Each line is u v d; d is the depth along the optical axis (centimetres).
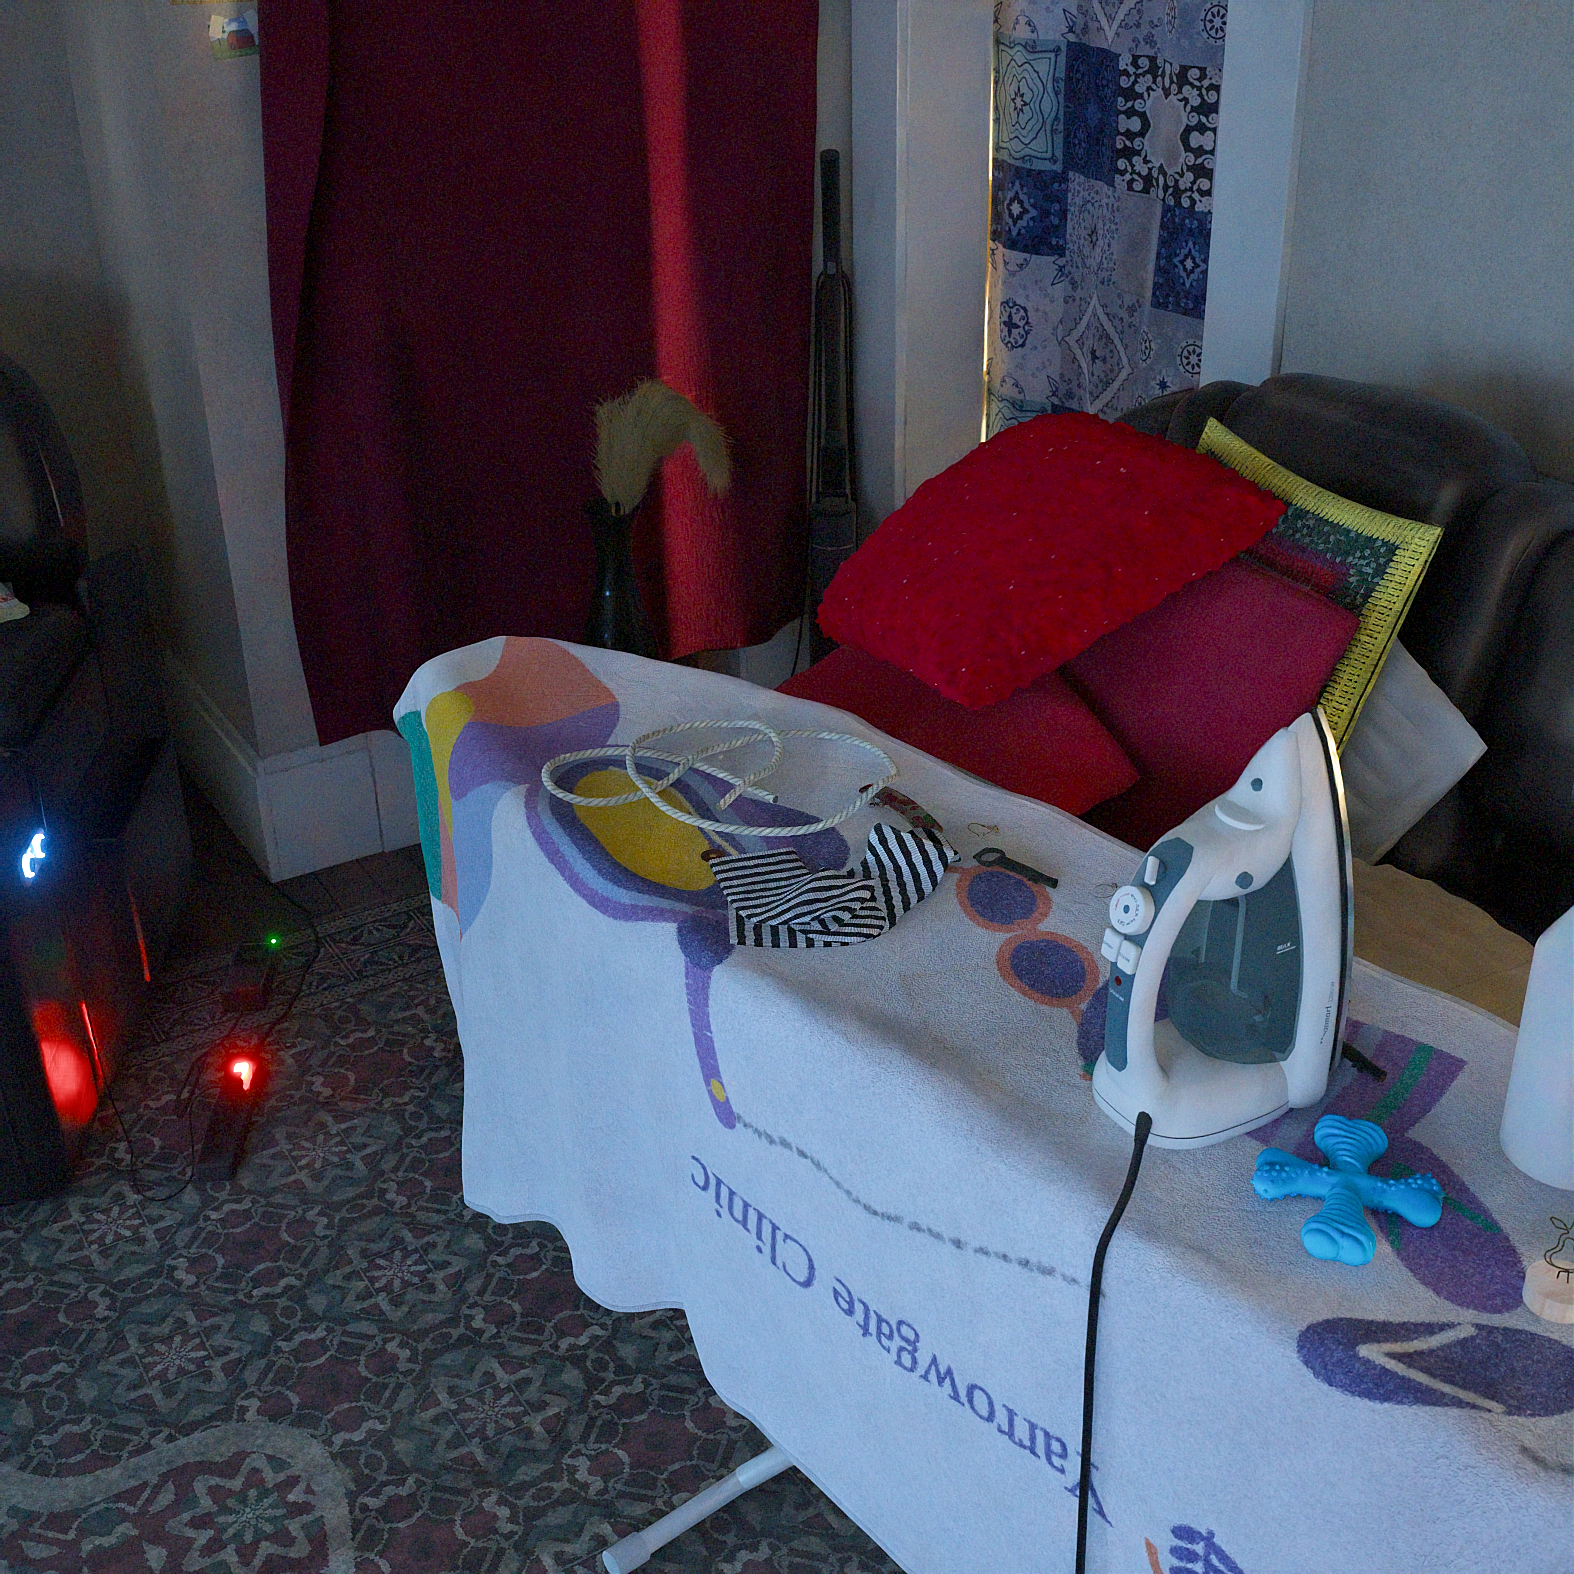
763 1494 217.3
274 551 319.1
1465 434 203.0
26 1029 246.4
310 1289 248.2
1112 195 323.6
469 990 190.4
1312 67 252.9
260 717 329.3
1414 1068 136.7
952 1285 135.7
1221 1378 116.9
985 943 152.3
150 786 290.7
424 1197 264.0
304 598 322.7
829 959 150.7
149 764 305.8
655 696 193.8
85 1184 267.4
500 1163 194.2
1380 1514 110.4
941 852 160.6
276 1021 300.9
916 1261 138.8
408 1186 266.1
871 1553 209.7
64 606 275.9
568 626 349.5
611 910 158.3
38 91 323.3
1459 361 245.1
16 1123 249.9
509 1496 217.6
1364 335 257.4
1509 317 236.8
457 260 313.1
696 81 322.4
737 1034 147.2
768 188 336.9
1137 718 196.9
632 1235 177.2
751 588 360.7
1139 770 196.1
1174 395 240.7
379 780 343.1
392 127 298.2
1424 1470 106.2
